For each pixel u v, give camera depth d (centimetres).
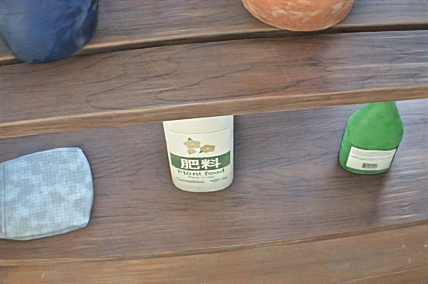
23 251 68.0
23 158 76.7
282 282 77.4
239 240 69.0
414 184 73.5
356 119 68.4
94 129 81.2
